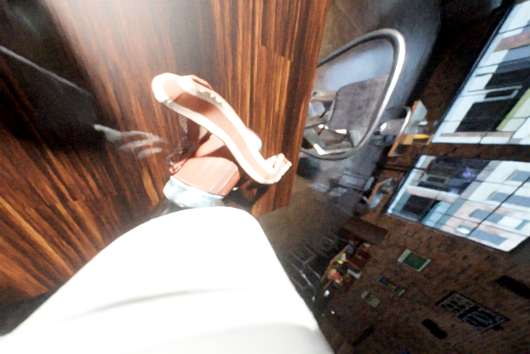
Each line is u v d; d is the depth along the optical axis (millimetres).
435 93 3336
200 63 171
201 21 157
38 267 161
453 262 3723
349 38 1468
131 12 128
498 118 2874
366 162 3561
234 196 292
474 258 3436
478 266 3416
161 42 146
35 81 115
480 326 3557
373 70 1992
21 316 667
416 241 4215
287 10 205
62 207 153
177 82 88
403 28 2002
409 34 2173
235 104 216
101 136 148
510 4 2311
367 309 5960
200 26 158
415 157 3825
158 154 184
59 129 131
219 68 185
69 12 111
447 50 3082
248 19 182
